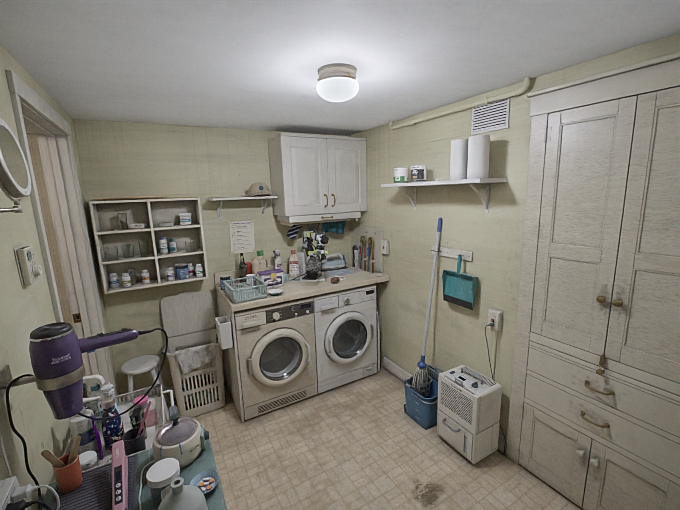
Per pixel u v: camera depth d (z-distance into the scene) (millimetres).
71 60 1248
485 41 1209
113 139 2256
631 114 1303
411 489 1813
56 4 888
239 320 2258
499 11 1003
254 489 1844
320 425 2343
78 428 1101
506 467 1934
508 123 1766
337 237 3277
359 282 2697
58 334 808
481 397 1855
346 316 2662
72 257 1962
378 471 1939
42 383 802
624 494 1487
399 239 2685
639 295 1358
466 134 2009
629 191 1339
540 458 1827
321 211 2790
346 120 2478
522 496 1746
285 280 2745
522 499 1729
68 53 1188
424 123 2295
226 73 1446
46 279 1244
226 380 2858
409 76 1561
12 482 728
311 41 1168
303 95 1811
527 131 1688
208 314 2707
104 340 909
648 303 1335
